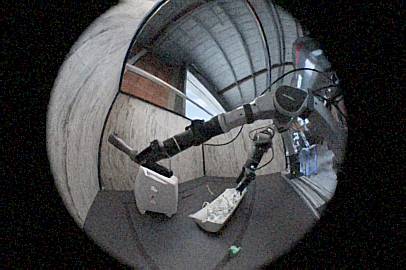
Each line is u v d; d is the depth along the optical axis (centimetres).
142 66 107.1
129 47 17.4
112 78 23.1
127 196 28.2
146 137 62.7
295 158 23.5
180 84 170.4
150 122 68.9
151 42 123.1
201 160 113.4
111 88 28.2
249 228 9.6
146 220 15.2
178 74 199.6
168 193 25.5
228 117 18.2
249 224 11.5
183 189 57.8
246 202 26.8
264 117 14.3
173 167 76.0
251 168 23.4
